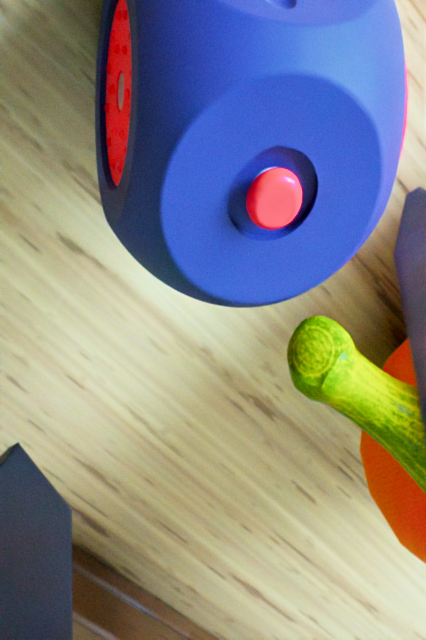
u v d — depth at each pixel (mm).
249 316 226
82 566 245
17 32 187
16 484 139
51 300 215
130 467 240
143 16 157
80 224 207
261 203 160
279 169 160
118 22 173
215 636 272
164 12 156
